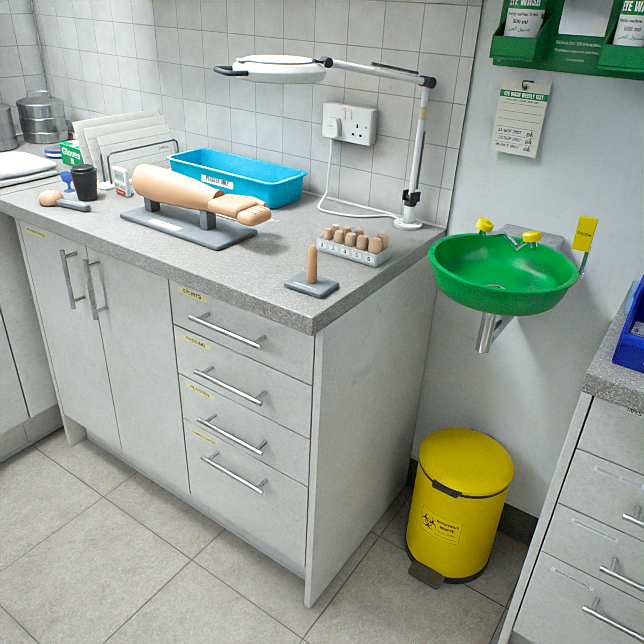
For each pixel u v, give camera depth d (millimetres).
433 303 1572
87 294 1539
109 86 1983
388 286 1280
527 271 1280
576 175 1252
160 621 1479
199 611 1508
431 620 1512
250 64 1055
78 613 1489
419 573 1583
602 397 945
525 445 1603
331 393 1210
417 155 1380
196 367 1382
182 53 1739
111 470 1928
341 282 1174
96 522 1741
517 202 1349
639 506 1026
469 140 1356
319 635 1465
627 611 1132
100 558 1633
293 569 1614
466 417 1681
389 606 1542
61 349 1757
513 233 1317
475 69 1285
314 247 1102
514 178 1331
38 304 1730
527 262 1283
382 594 1572
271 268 1218
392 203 1530
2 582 1556
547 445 1562
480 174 1373
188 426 1510
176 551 1664
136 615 1491
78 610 1496
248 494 1474
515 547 1725
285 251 1300
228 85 1687
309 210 1549
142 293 1389
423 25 1303
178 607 1515
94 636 1438
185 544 1686
